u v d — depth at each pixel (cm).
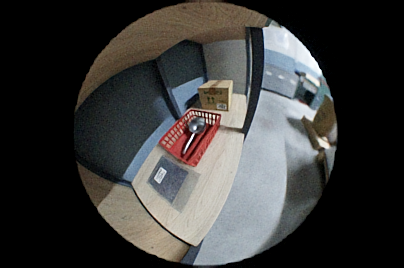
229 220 21.5
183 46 36.5
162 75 32.0
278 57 62.7
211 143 39.7
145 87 30.7
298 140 38.4
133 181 27.7
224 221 21.7
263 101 93.0
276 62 78.0
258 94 21.2
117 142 22.5
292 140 41.5
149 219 12.4
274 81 95.9
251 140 54.0
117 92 16.6
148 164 35.9
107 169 14.6
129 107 26.1
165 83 36.4
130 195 17.9
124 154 26.8
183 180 26.7
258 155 44.6
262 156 43.2
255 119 68.8
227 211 25.9
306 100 71.2
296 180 20.3
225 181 26.0
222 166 30.6
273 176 31.4
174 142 42.2
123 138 26.0
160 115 48.1
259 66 13.6
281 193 21.3
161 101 45.2
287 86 81.0
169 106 53.3
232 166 29.7
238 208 25.7
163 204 20.7
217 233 16.2
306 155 25.5
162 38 7.9
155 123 45.8
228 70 68.3
